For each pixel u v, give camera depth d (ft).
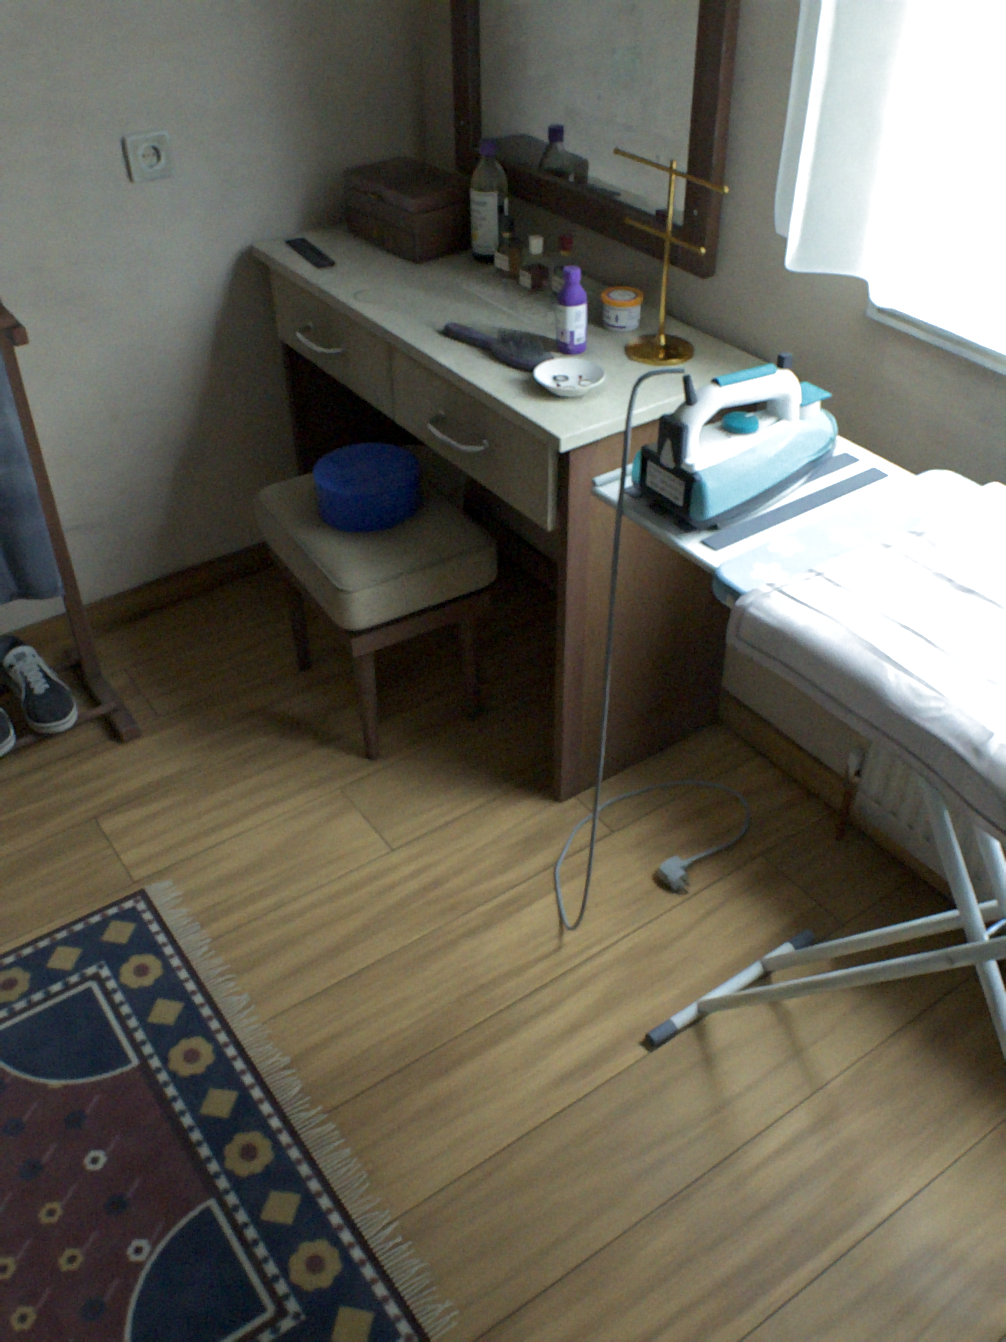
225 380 8.348
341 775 7.548
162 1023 6.105
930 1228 5.263
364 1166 5.526
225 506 8.872
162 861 6.999
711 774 7.526
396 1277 5.127
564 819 7.237
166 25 6.939
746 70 5.795
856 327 5.839
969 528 4.317
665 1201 5.382
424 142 8.294
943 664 3.706
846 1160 5.522
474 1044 6.030
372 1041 6.048
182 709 8.053
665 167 5.841
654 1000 6.225
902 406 5.788
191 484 8.612
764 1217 5.317
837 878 6.854
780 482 4.551
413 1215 5.342
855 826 7.168
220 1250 5.193
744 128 5.944
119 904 6.745
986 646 3.783
